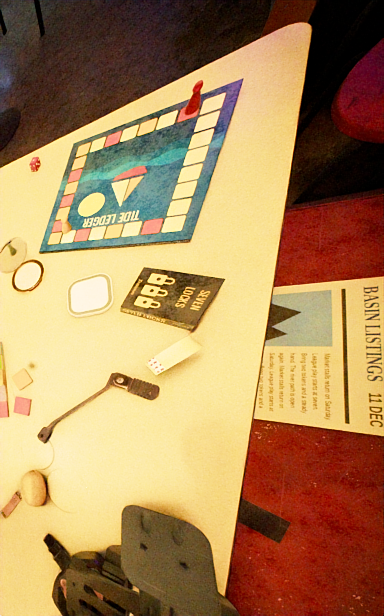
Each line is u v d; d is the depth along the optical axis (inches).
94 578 6.74
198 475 9.16
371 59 15.84
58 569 11.54
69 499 11.83
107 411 11.53
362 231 14.73
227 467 8.73
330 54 26.86
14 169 18.93
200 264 10.37
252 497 15.42
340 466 13.63
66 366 13.22
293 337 15.32
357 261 14.63
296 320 15.37
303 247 16.12
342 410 13.68
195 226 10.53
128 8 48.30
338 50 19.06
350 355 13.87
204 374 9.61
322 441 14.17
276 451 15.17
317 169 27.87
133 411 10.87
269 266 9.05
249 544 15.13
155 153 12.17
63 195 15.20
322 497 13.81
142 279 11.00
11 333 16.02
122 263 12.42
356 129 15.78
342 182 26.50
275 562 14.39
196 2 40.14
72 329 13.42
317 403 14.27
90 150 14.59
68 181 15.17
